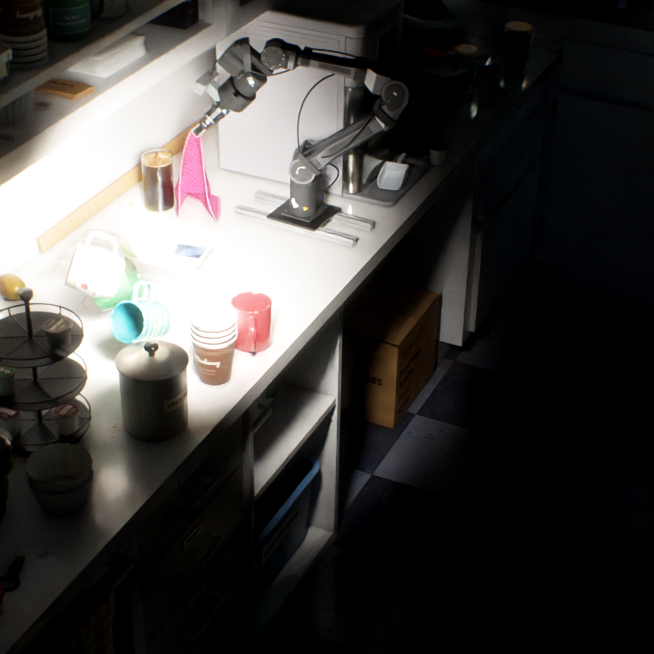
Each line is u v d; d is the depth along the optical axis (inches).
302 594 132.04
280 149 133.73
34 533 91.95
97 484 96.41
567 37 165.87
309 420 126.30
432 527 140.54
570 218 176.64
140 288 112.49
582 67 166.11
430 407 158.02
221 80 132.82
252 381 107.28
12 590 87.32
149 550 101.17
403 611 130.31
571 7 165.78
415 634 127.79
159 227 107.20
